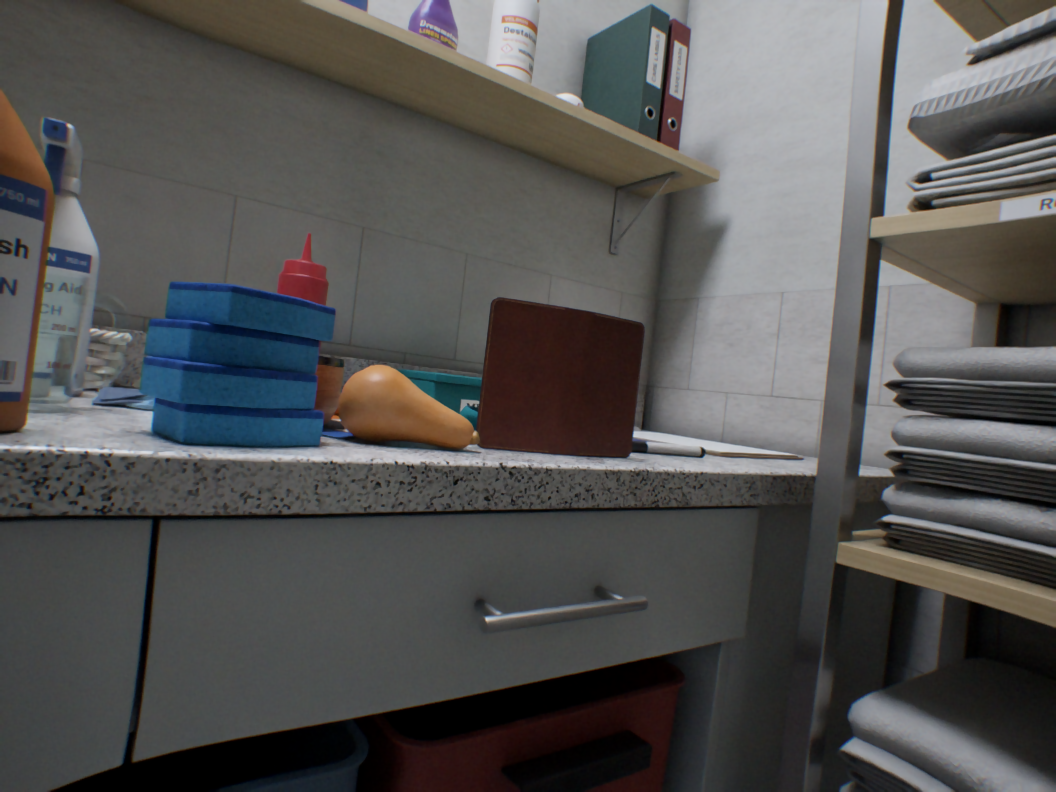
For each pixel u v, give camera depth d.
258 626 0.417
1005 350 0.599
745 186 1.314
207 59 0.922
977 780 0.581
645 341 1.467
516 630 0.537
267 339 0.446
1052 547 0.558
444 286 1.164
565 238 1.318
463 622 0.507
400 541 0.472
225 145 0.944
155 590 0.381
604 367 0.650
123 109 0.866
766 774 0.798
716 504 0.662
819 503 0.680
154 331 0.440
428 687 0.492
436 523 0.489
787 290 1.211
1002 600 0.538
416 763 0.526
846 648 0.895
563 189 1.309
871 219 0.666
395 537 0.470
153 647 0.381
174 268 0.914
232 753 0.835
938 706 0.660
